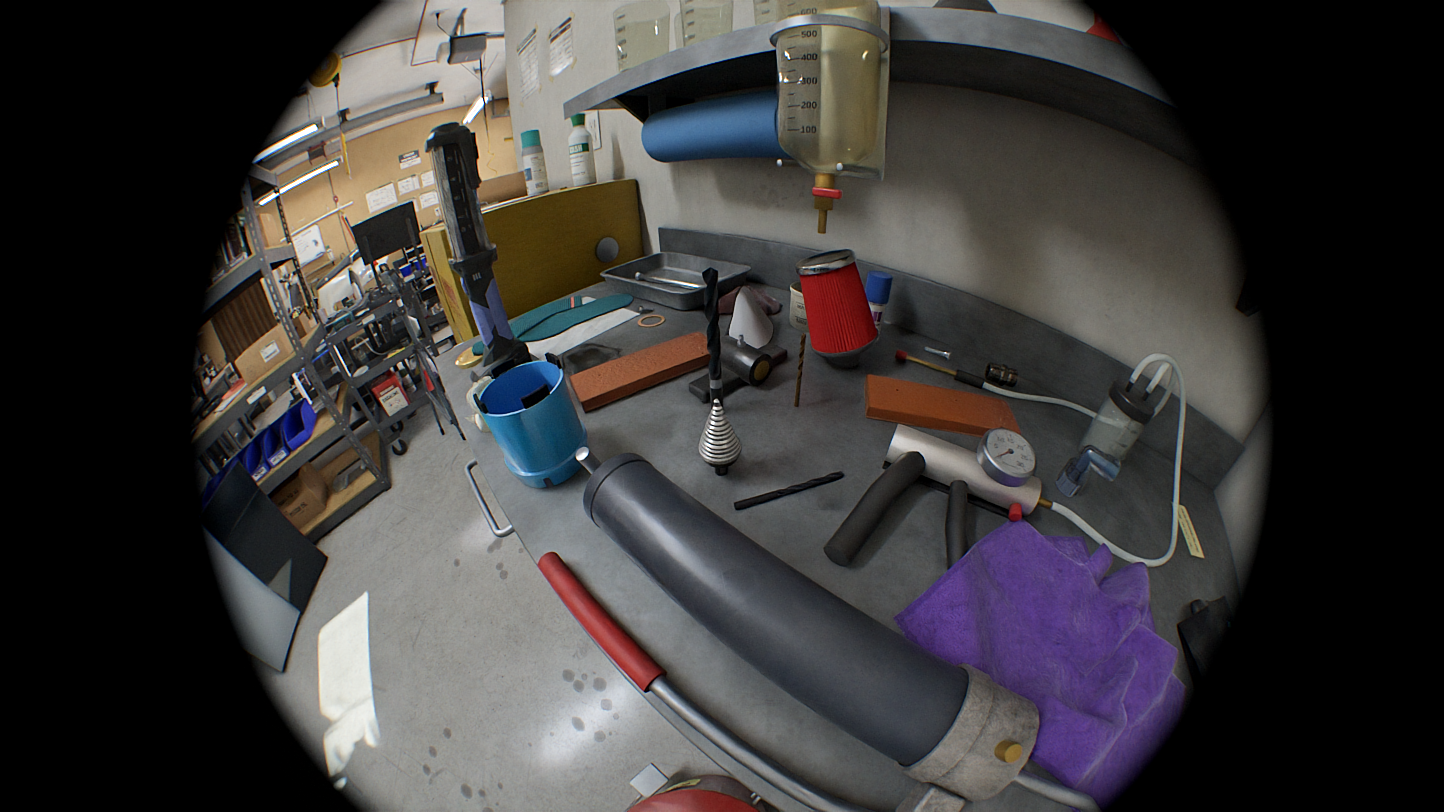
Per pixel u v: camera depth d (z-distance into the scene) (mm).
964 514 233
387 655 728
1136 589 138
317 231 2064
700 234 718
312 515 999
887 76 197
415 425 1762
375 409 1475
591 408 378
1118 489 252
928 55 210
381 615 841
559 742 668
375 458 1385
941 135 341
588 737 695
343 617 771
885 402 357
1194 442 227
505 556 1145
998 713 98
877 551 243
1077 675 132
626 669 167
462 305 588
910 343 493
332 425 1007
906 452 279
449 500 1331
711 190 653
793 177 529
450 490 1378
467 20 1039
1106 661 126
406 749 495
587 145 674
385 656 722
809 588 170
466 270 333
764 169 553
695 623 207
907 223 451
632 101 457
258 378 633
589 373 410
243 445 1520
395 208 1267
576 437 302
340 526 1112
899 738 108
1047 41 96
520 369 298
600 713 757
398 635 803
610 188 724
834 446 331
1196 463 229
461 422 369
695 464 317
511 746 625
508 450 264
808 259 401
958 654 164
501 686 768
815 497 286
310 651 585
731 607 164
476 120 3082
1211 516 179
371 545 1074
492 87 2601
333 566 932
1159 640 102
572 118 624
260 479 687
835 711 127
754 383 400
